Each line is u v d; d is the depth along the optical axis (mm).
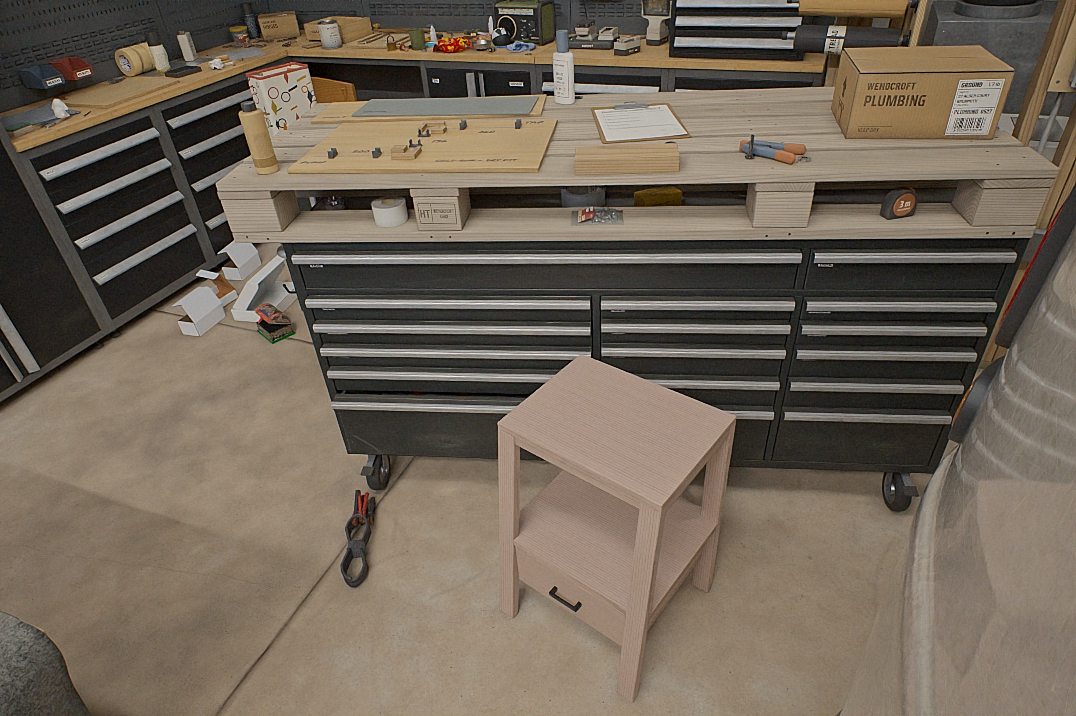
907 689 513
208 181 3516
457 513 2234
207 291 3267
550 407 1632
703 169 1566
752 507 2179
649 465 1456
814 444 2006
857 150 1626
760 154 1600
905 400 1877
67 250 2929
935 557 560
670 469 1443
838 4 2054
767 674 1735
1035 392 437
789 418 1917
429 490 2325
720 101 1988
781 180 1528
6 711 994
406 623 1916
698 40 3043
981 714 397
